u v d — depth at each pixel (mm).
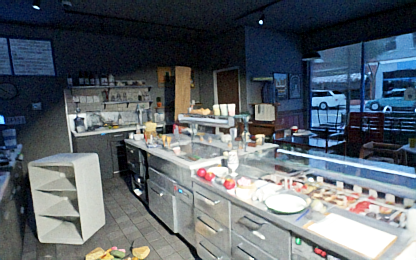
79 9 3567
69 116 4610
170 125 5276
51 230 2682
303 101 5970
